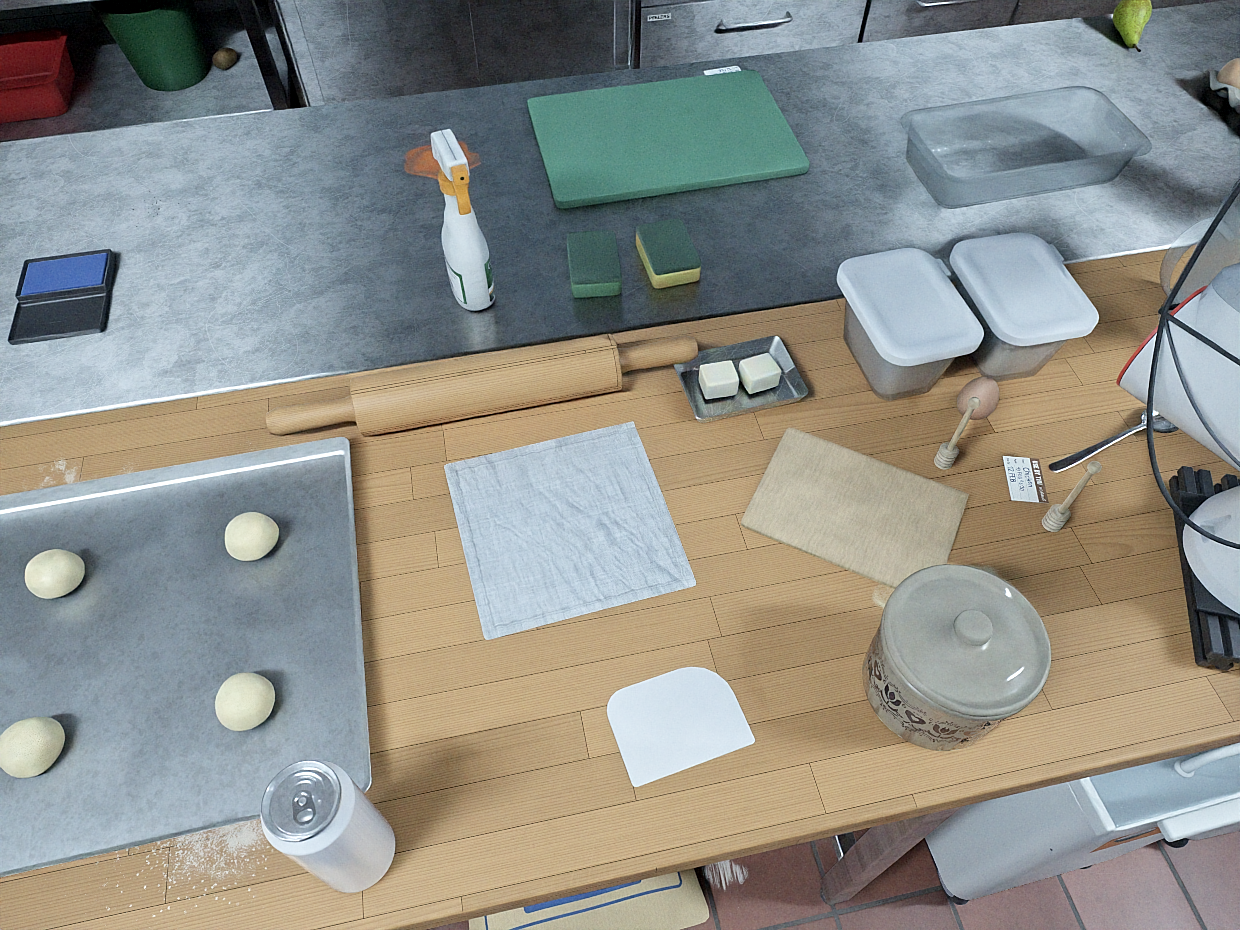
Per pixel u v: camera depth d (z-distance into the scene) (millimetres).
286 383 1057
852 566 907
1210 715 821
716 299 1140
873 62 1466
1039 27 1531
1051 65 1461
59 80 2484
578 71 2653
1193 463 989
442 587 898
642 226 1175
